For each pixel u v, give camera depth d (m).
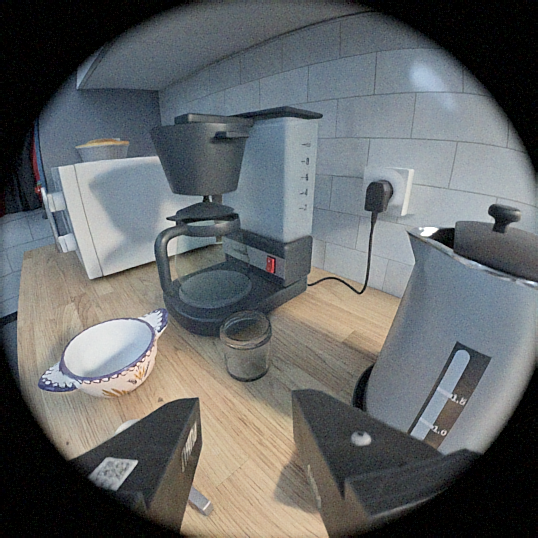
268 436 0.245
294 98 0.514
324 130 0.492
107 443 0.072
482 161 0.323
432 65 0.319
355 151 0.461
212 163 0.309
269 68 0.529
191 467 0.087
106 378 0.238
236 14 0.382
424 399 0.169
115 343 0.332
